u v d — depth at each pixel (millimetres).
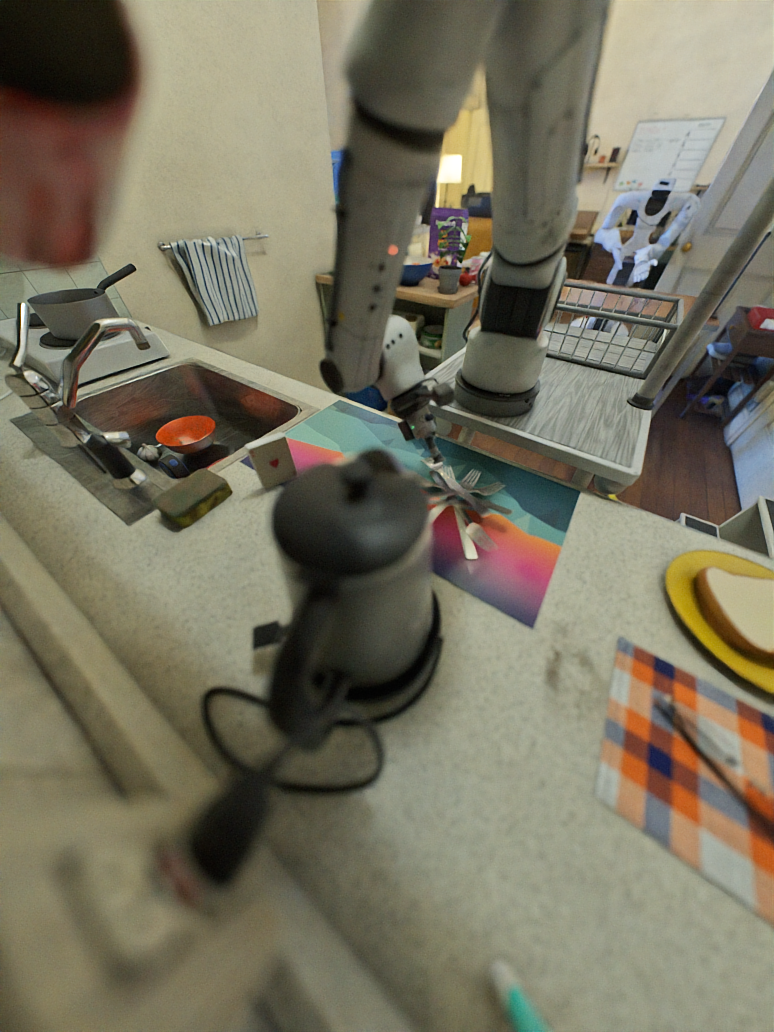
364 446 625
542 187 301
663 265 4496
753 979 212
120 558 435
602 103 3970
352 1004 171
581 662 351
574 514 508
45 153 91
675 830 259
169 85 1022
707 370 2828
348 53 187
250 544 456
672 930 225
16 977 57
